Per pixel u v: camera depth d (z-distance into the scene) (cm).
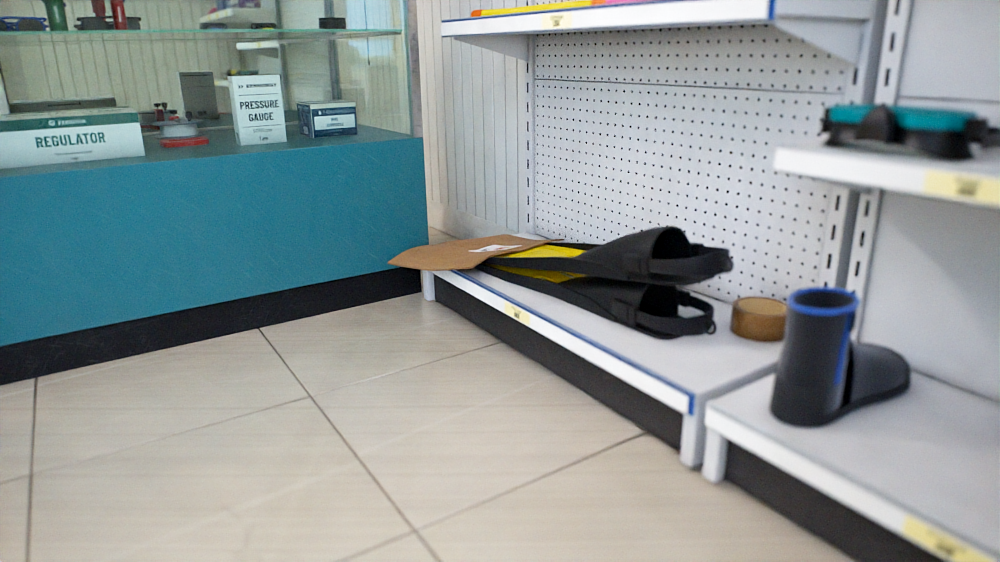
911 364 103.2
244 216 148.3
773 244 120.5
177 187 139.1
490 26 138.6
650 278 114.6
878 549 79.3
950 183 70.6
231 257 149.1
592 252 127.7
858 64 100.4
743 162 122.6
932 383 99.2
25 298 128.8
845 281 112.6
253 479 102.2
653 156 141.5
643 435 112.6
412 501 96.7
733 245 128.2
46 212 127.1
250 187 147.4
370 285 172.4
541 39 165.8
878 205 102.4
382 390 128.9
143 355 145.1
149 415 120.6
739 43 118.4
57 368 136.9
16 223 124.8
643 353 110.9
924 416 90.3
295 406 123.5
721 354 110.1
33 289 129.2
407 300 175.7
